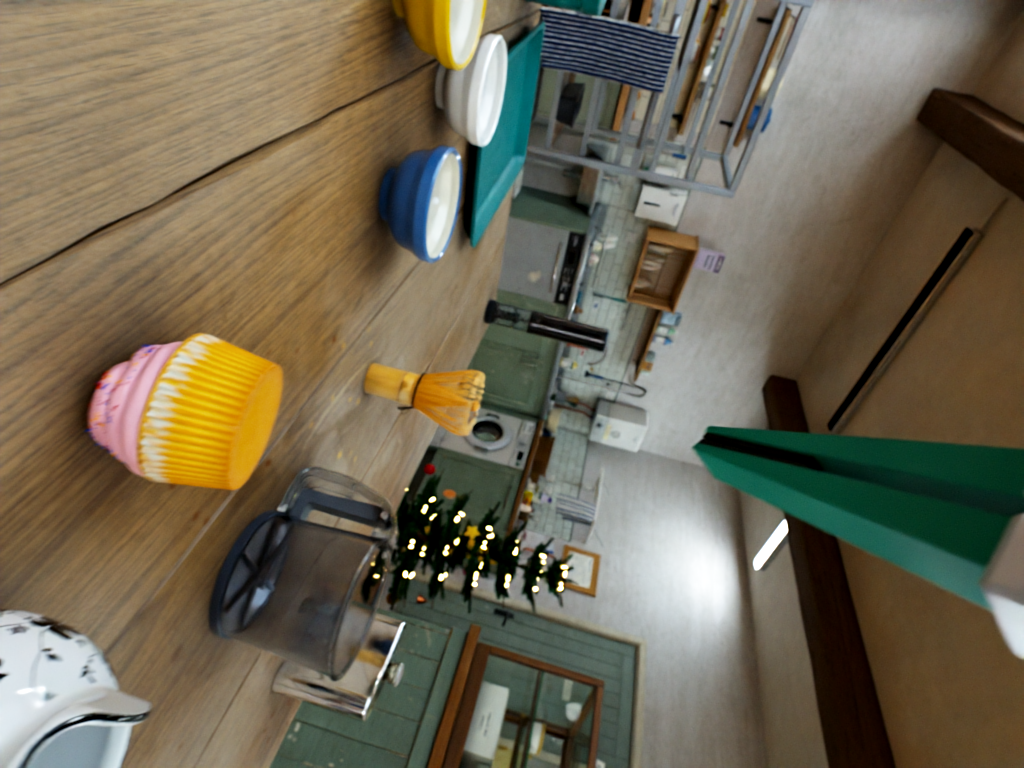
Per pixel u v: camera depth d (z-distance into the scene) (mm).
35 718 146
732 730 3979
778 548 4479
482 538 2358
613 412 5530
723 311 4830
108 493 239
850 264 4357
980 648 2423
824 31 3547
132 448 206
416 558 2679
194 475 216
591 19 1813
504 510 4392
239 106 256
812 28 3552
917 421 3240
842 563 3591
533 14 798
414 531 2432
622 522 5222
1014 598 89
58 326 196
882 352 3651
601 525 5162
